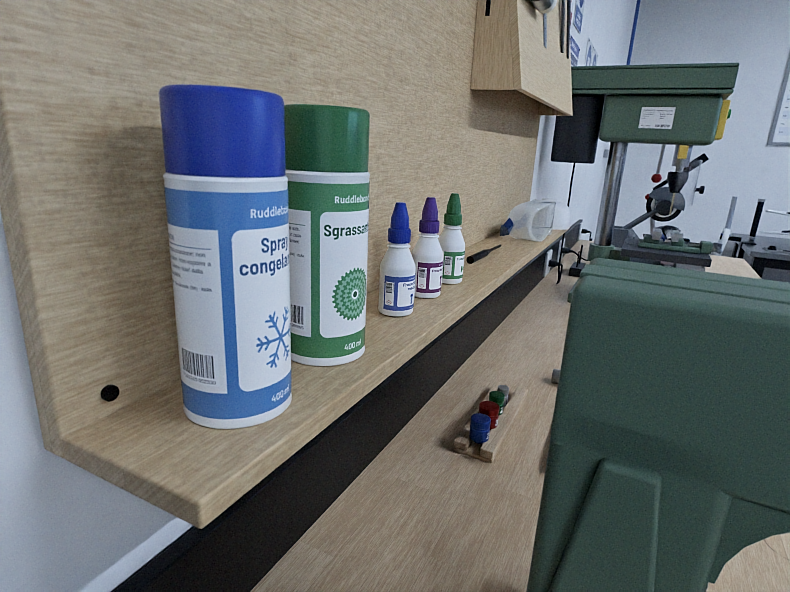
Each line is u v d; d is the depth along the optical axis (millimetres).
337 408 332
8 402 268
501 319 1188
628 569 276
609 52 2465
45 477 293
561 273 1619
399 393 691
